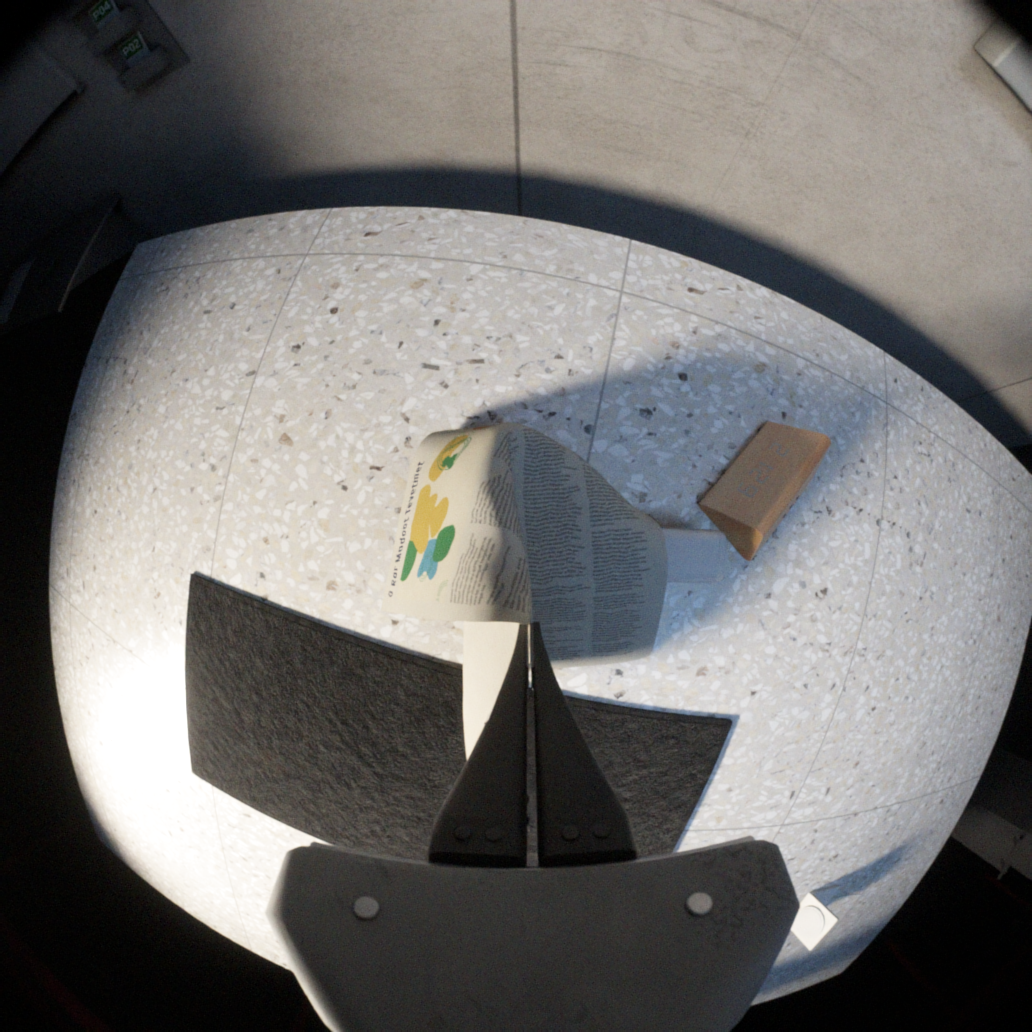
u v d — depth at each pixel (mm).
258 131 336
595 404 361
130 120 193
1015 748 1096
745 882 53
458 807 86
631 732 350
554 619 322
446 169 470
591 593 305
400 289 366
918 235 285
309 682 354
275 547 362
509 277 365
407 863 65
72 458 370
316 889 54
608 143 376
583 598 307
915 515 354
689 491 358
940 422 356
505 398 362
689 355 361
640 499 359
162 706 359
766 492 301
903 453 356
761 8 105
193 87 197
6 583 1210
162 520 364
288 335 367
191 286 372
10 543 1215
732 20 135
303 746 353
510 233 366
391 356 364
